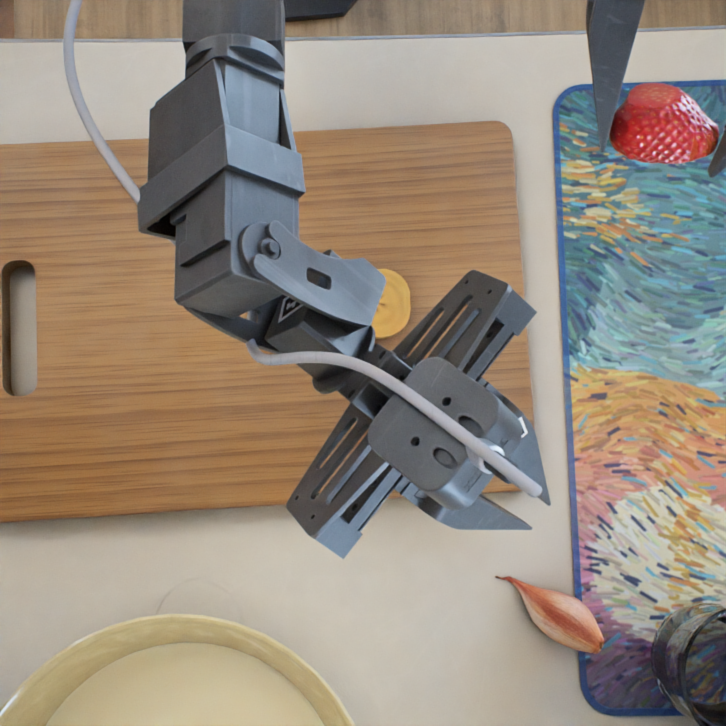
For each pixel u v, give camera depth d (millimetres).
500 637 726
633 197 767
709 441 743
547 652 725
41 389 730
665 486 738
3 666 722
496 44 785
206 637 666
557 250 763
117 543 734
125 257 743
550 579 731
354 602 729
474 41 785
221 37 504
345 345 506
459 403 439
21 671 722
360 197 750
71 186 750
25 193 749
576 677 722
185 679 674
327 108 778
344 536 528
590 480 739
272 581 730
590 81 781
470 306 534
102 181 751
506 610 728
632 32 467
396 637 726
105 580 730
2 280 744
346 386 502
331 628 726
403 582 731
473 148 755
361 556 733
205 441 726
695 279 759
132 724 670
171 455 724
